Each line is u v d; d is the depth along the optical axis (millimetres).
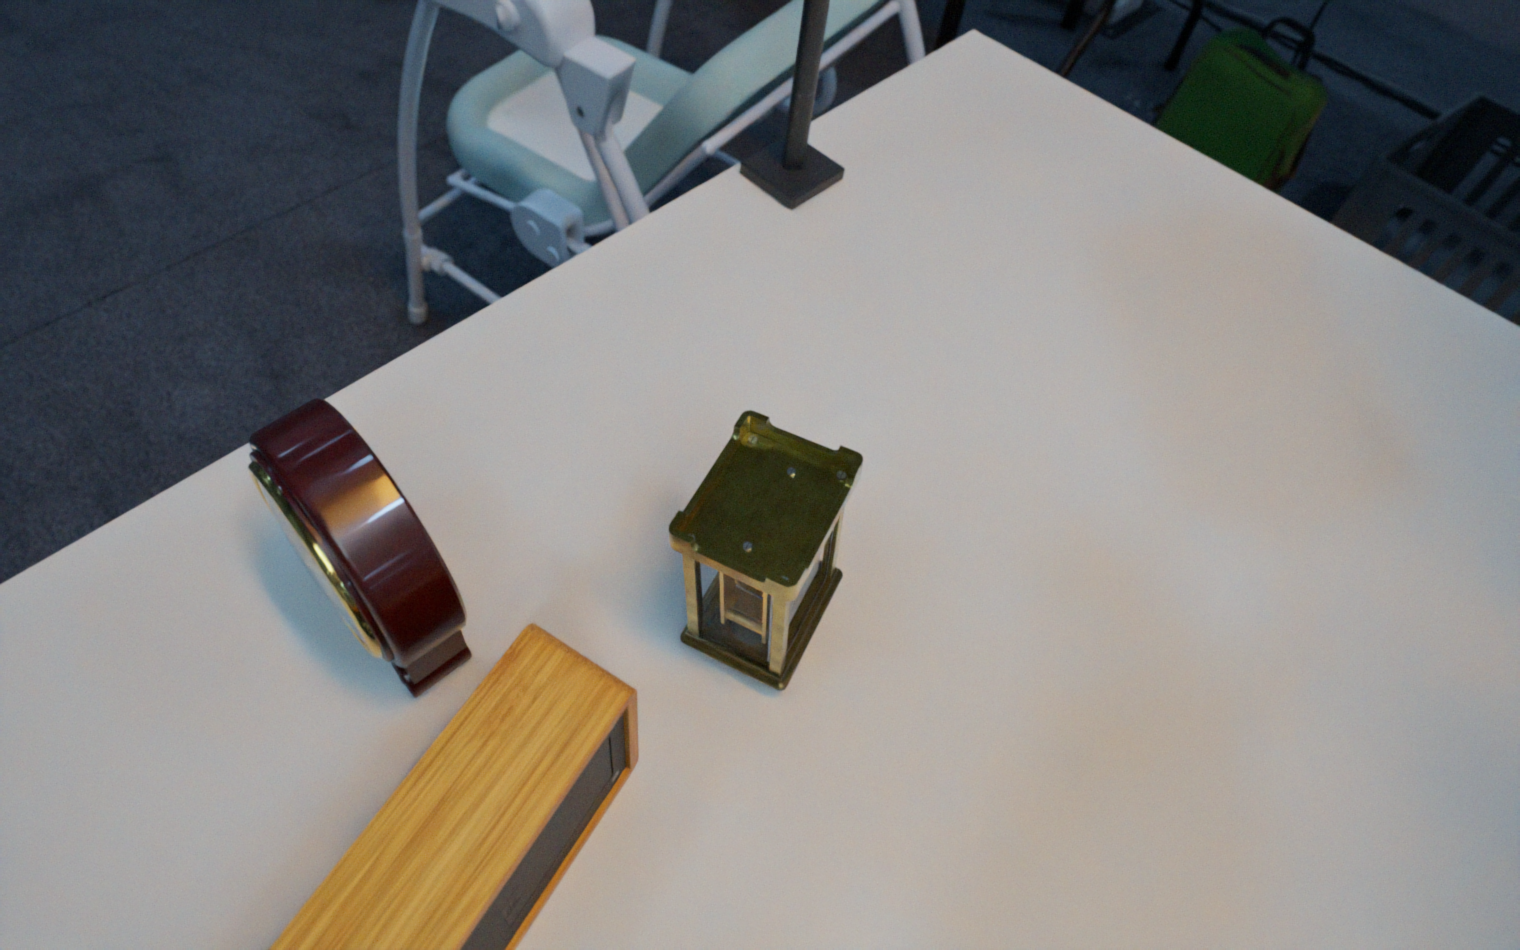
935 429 630
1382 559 578
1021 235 743
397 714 510
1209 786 496
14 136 2084
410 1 2435
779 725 510
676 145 1176
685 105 1128
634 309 689
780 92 1183
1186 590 563
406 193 1481
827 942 450
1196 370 665
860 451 618
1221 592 563
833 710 516
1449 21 2472
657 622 544
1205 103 1761
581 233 1391
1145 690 526
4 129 2098
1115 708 520
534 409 633
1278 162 1712
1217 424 637
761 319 685
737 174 781
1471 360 675
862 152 801
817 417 634
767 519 460
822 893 462
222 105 2164
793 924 454
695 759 499
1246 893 466
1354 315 699
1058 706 520
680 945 448
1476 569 575
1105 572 569
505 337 671
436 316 1792
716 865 469
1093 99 851
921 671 530
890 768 498
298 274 1851
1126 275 719
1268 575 570
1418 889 468
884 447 620
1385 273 726
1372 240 1821
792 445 485
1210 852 476
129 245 1890
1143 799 491
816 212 755
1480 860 477
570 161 1527
